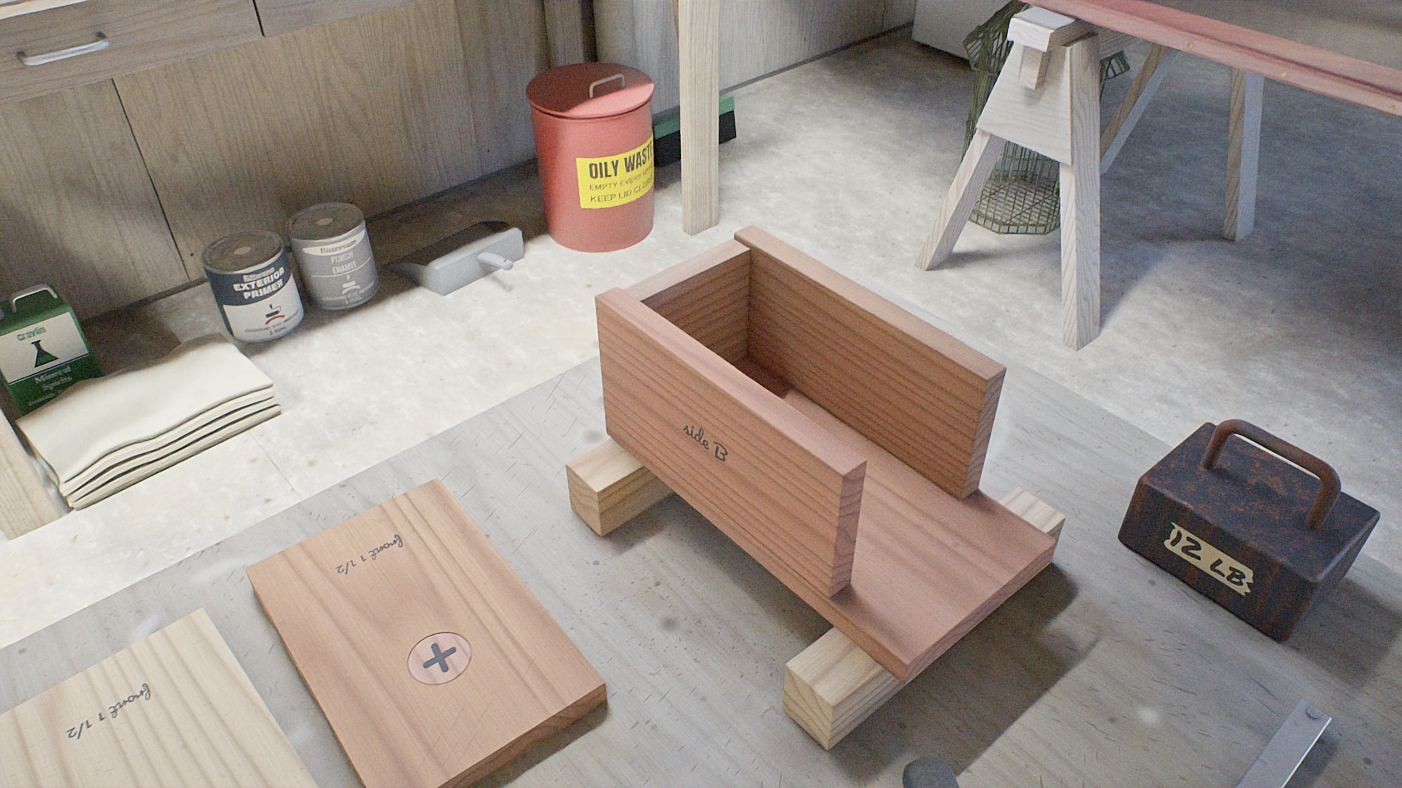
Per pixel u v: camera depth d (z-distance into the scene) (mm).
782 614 669
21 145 2066
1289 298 2383
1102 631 657
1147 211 2695
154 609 675
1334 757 588
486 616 646
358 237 2312
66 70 1528
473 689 604
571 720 606
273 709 617
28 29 1472
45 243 2184
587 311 2362
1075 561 702
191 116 2252
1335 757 588
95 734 583
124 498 1907
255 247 2236
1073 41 1947
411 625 641
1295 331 2283
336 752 595
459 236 2619
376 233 2636
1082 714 610
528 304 2385
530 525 731
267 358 2233
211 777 562
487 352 2244
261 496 1909
